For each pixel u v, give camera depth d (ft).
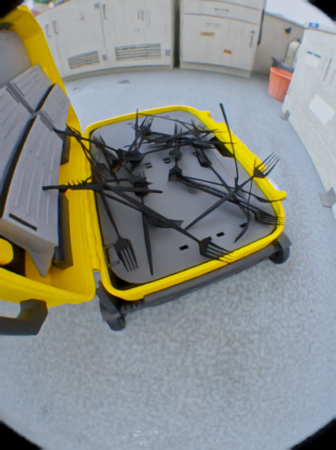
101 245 0.926
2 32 0.303
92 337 1.043
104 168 1.233
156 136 1.415
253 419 0.653
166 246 0.924
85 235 0.870
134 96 2.913
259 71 4.508
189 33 3.068
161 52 3.509
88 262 0.796
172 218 1.008
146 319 1.121
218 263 0.832
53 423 0.592
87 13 2.334
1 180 0.401
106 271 0.847
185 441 0.601
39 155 0.570
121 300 1.056
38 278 0.710
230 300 1.169
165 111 1.669
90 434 0.596
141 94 2.954
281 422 0.574
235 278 1.249
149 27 2.864
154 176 1.174
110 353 0.990
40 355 0.923
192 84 3.259
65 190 0.976
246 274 1.260
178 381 0.889
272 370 0.861
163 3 2.201
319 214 1.514
